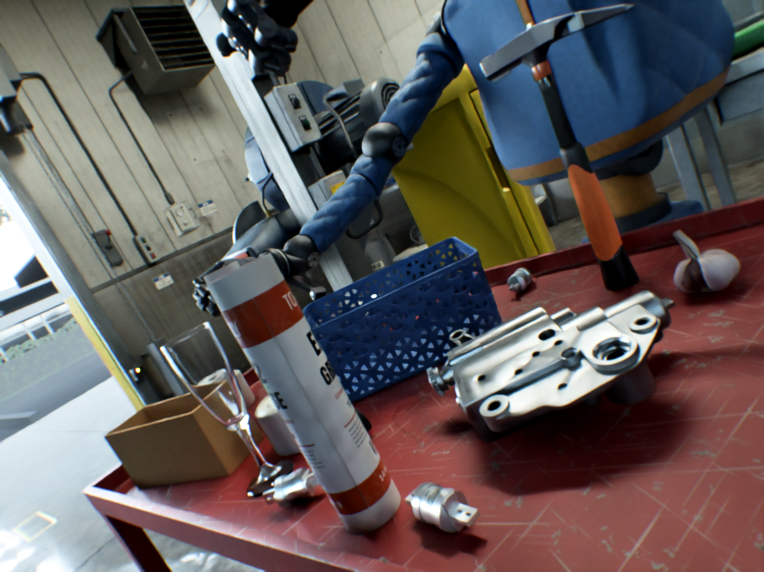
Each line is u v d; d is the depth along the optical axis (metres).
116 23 3.855
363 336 0.631
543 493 0.349
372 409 0.609
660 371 0.418
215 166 4.652
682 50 0.747
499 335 0.475
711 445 0.321
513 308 0.710
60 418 6.786
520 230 2.490
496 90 0.972
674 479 0.309
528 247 2.508
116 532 0.736
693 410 0.357
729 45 0.793
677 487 0.303
